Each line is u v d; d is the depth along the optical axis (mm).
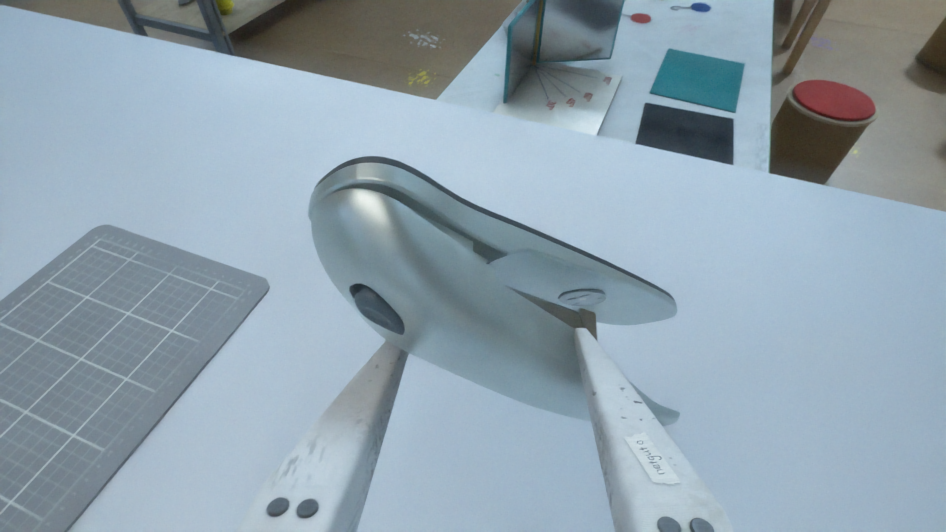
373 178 127
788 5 2914
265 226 507
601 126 1074
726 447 359
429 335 139
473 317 139
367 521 325
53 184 549
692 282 462
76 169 567
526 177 563
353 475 110
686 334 423
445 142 607
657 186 554
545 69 1217
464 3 2899
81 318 426
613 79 1187
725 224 514
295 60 2420
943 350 415
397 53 2477
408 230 129
